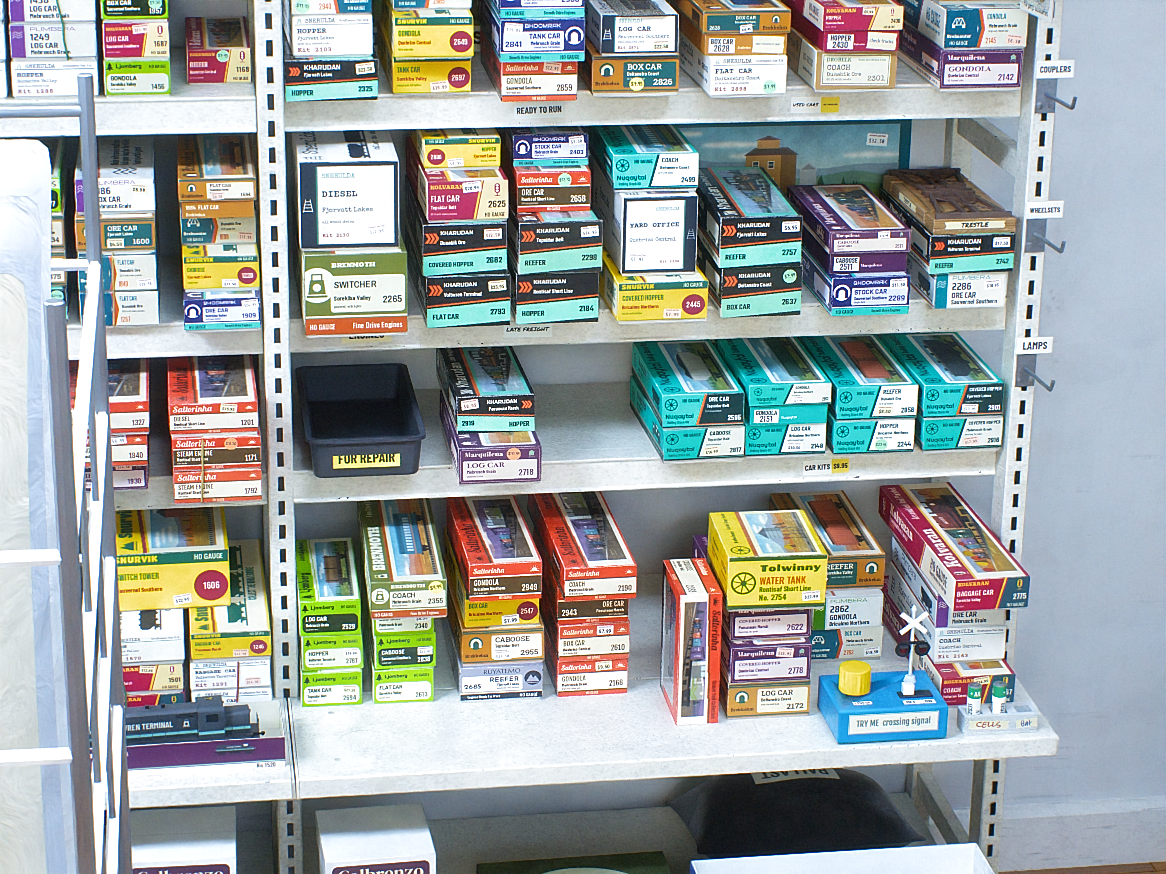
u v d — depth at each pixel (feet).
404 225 9.788
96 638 9.686
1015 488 9.401
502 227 8.753
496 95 8.754
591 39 8.789
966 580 8.994
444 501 10.181
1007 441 9.346
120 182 8.688
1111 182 10.159
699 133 9.619
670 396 9.108
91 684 2.978
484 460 8.938
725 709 9.122
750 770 8.881
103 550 3.923
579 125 8.830
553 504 9.537
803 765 8.906
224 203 8.709
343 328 8.705
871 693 9.022
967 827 10.983
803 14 8.949
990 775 9.781
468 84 8.699
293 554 9.065
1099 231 10.220
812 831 9.852
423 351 9.964
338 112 8.695
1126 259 10.277
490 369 9.296
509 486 9.232
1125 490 10.613
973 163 10.047
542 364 10.054
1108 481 10.588
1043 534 10.623
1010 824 11.010
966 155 9.914
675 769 8.836
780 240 8.910
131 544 9.096
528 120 8.802
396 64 8.638
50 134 8.570
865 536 9.645
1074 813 11.043
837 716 8.906
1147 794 11.109
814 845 9.814
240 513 10.070
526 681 9.206
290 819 9.402
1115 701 10.934
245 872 10.141
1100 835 11.095
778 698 9.101
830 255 8.990
